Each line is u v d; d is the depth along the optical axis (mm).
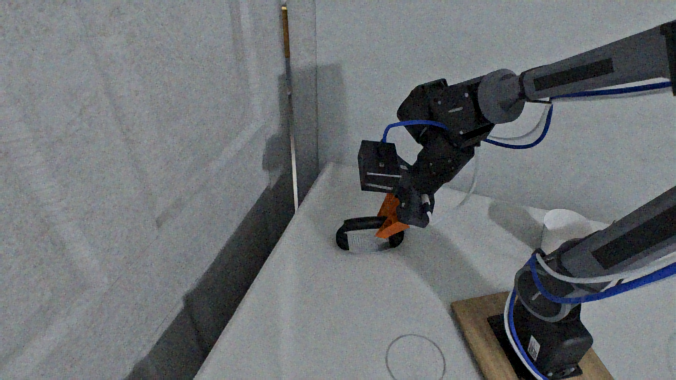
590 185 803
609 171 775
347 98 849
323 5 748
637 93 376
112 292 533
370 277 638
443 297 616
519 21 669
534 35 675
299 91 857
